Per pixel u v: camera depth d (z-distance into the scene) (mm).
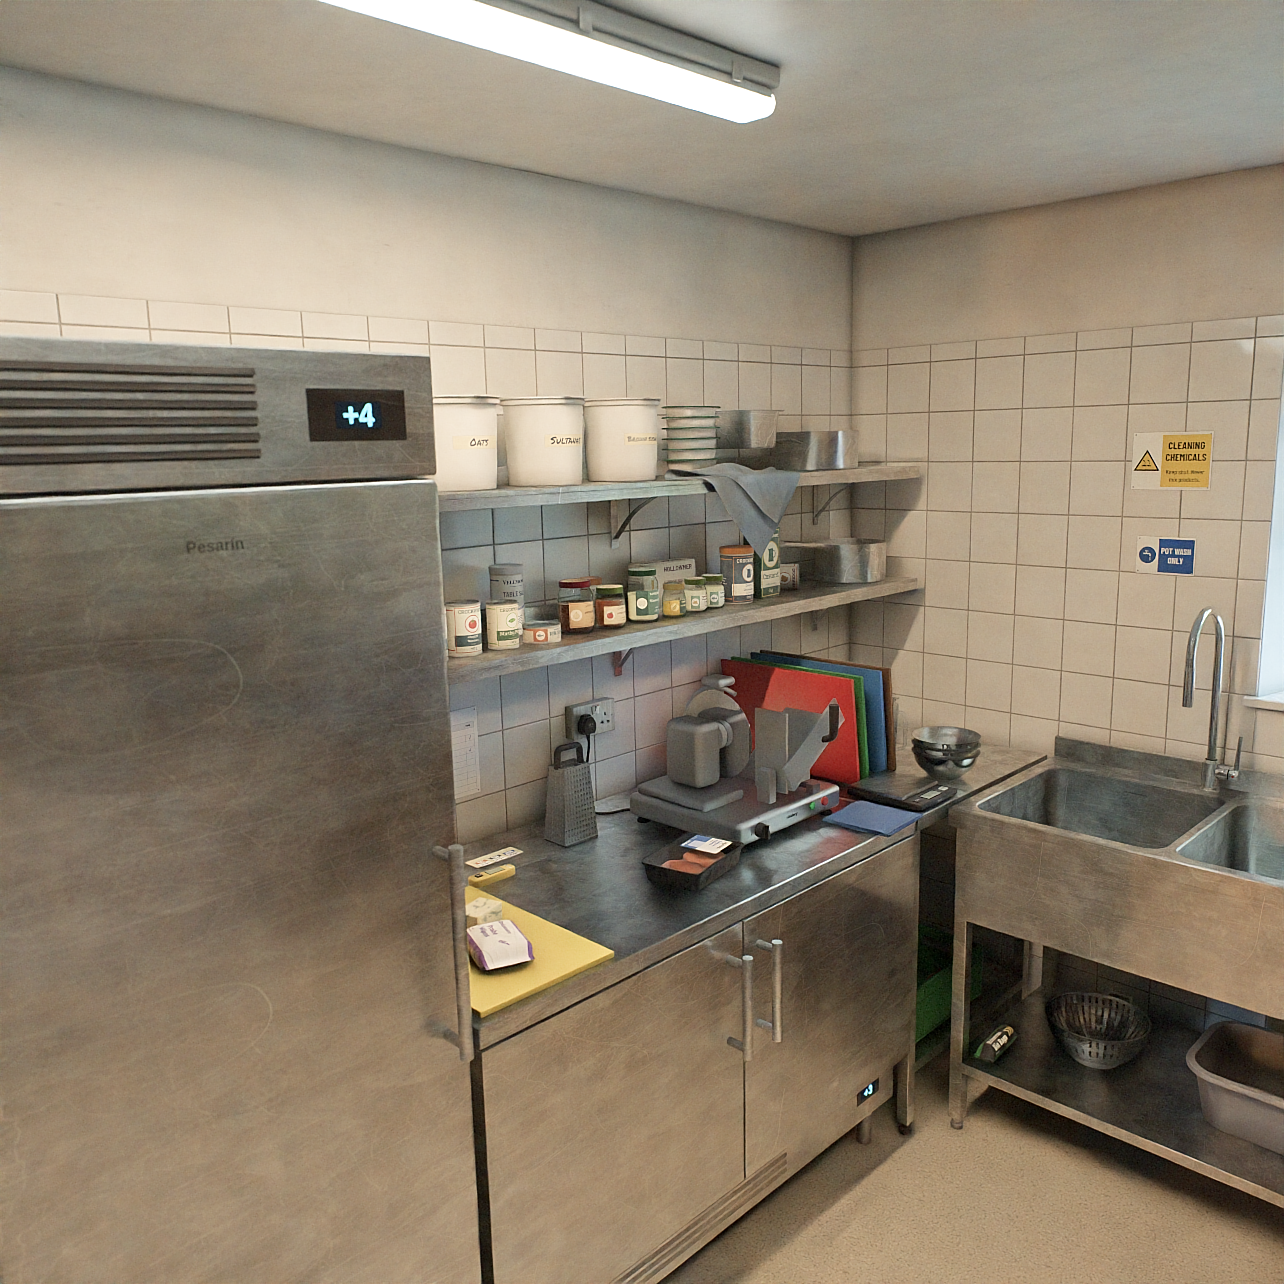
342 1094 1583
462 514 2507
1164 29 1727
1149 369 2893
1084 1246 2507
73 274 1882
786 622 3425
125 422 1271
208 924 1409
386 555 1537
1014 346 3141
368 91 1941
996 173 2658
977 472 3276
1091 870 2549
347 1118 1594
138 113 1927
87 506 1251
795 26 1681
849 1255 2496
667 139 2294
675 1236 2291
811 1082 2507
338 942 1550
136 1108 1368
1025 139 2356
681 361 2962
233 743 1406
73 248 1877
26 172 1814
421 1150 1697
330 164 2192
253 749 1427
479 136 2238
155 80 1859
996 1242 2525
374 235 2278
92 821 1293
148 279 1970
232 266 2075
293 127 2129
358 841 1555
